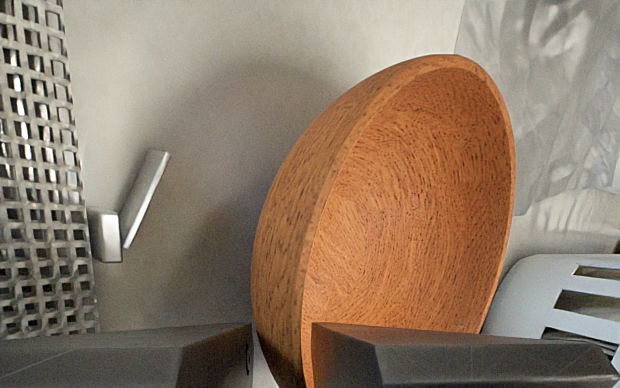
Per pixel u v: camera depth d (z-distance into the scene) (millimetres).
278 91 126
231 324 102
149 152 104
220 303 140
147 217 111
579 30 219
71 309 101
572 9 212
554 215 374
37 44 83
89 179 98
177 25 100
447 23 171
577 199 410
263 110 125
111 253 100
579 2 211
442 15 167
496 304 323
